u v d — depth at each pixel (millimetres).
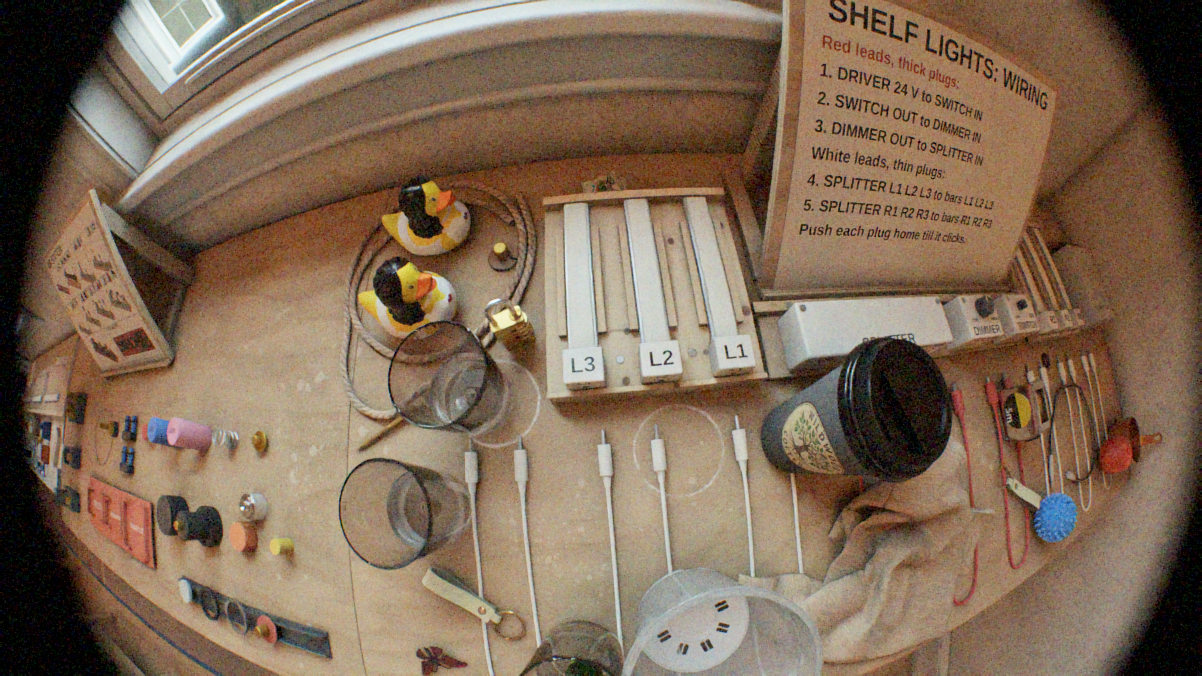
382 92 306
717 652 263
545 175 444
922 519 262
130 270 396
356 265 406
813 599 266
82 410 307
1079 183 377
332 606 275
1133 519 242
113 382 346
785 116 265
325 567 289
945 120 252
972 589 266
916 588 271
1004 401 322
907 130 264
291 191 412
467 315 381
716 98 389
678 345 316
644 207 379
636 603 291
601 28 261
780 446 292
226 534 287
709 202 398
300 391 352
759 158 379
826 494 319
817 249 347
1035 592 470
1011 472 311
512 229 416
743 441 327
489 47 265
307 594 276
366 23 273
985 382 352
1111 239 325
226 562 275
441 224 366
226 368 360
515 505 320
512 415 347
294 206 441
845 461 215
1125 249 292
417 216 338
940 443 182
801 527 310
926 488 262
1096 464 296
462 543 307
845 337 310
